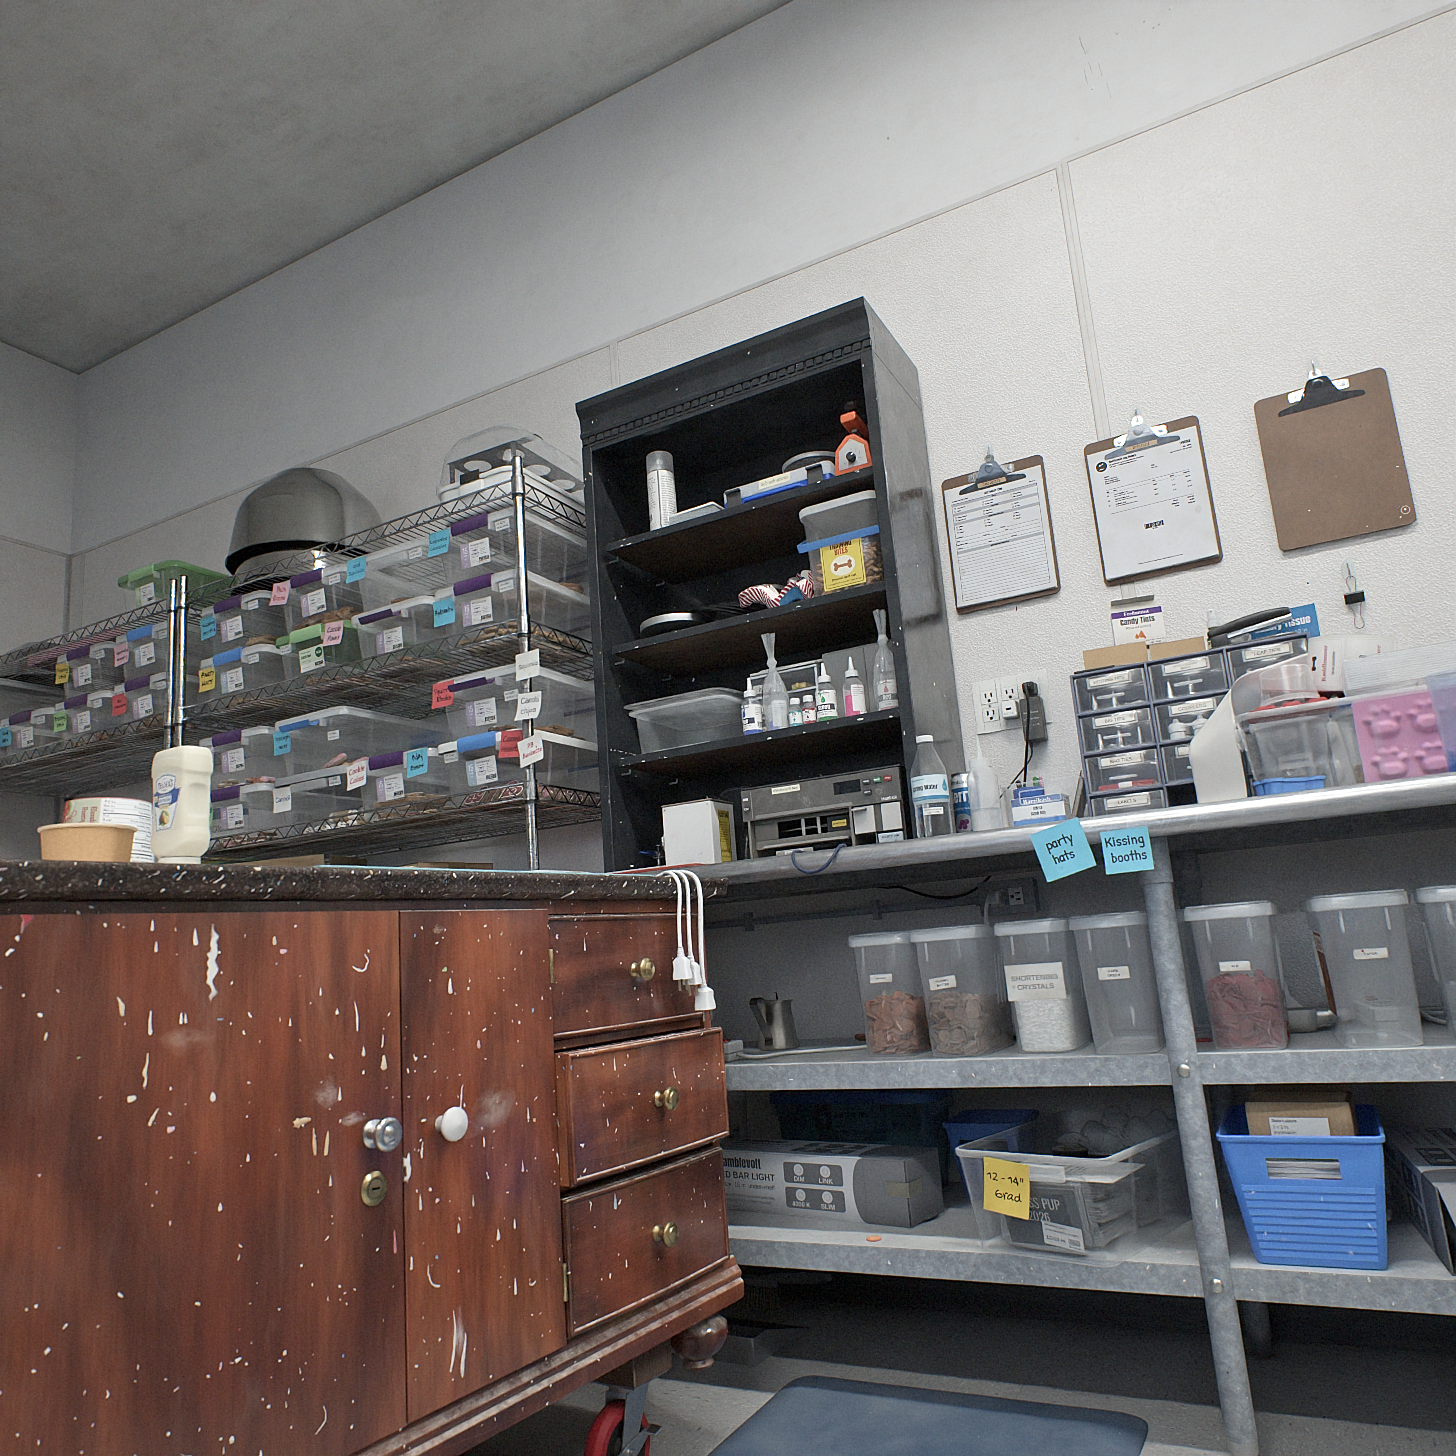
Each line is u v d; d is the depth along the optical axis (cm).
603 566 249.3
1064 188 240.8
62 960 94.3
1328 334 210.7
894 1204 185.6
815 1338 209.7
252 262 369.7
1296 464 209.1
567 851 281.3
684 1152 171.9
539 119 317.4
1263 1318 184.4
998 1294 215.2
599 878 152.1
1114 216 234.6
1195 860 199.7
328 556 271.4
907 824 204.4
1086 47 243.1
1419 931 190.2
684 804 233.7
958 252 251.3
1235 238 221.7
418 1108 122.5
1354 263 210.2
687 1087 160.1
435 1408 117.5
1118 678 201.3
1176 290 226.0
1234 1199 185.5
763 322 274.7
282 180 333.4
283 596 279.6
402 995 123.3
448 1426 118.9
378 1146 114.2
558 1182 138.3
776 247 276.0
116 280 373.5
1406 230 206.7
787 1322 220.0
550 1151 138.1
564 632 251.1
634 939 160.3
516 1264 130.3
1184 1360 185.5
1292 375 212.8
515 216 322.8
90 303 384.6
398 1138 116.1
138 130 309.9
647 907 166.0
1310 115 218.0
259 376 371.8
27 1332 87.3
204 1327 98.8
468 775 243.1
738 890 240.6
